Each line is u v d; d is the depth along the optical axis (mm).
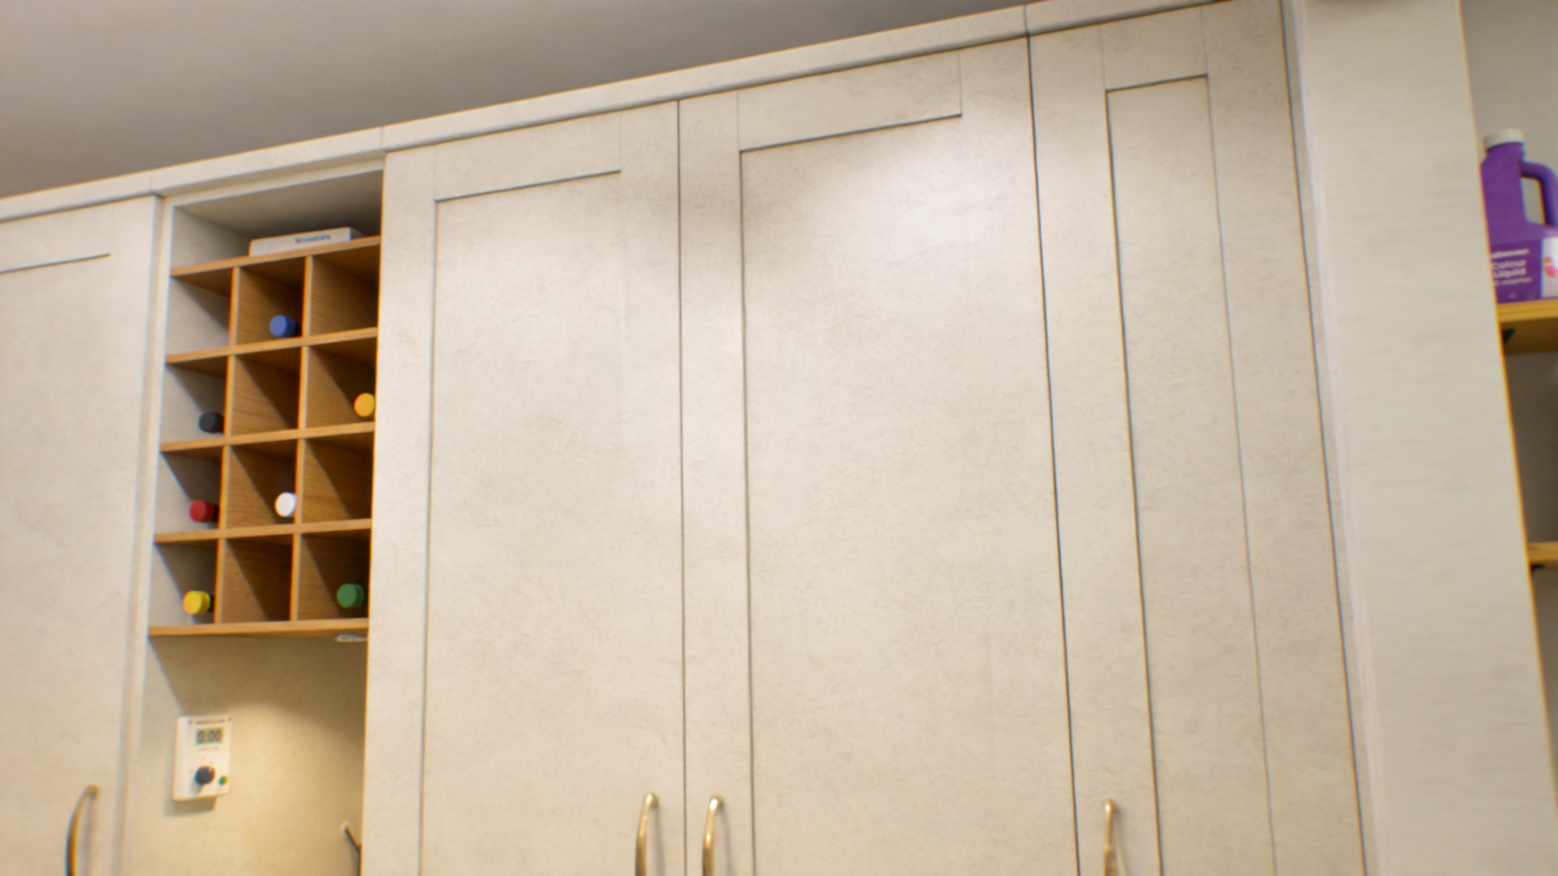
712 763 1644
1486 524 1252
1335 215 1344
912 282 1662
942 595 1585
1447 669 1244
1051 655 1522
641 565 1721
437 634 1821
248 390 2068
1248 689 1449
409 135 1953
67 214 2191
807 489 1666
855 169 1714
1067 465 1550
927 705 1570
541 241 1865
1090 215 1588
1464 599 1248
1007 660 1538
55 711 2038
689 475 1718
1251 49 1553
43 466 2129
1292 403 1474
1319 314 1481
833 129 1726
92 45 2230
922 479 1616
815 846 1589
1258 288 1507
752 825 1619
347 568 2043
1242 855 1425
